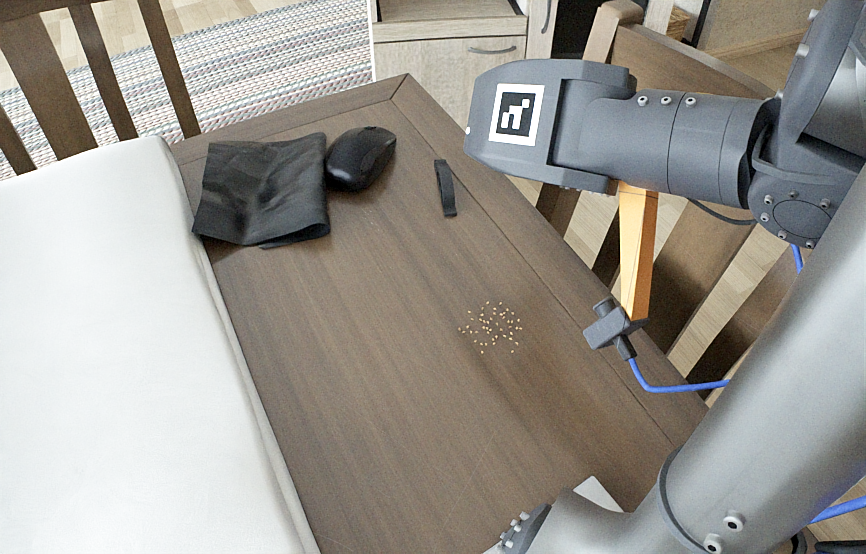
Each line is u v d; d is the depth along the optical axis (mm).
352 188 585
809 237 292
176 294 478
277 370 460
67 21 2537
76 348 436
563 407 444
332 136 657
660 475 188
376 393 449
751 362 145
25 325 450
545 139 376
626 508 392
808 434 126
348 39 2326
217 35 2371
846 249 110
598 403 446
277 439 422
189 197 590
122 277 480
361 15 2474
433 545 375
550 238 558
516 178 1771
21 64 745
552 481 405
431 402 445
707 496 160
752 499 146
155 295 473
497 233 561
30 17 722
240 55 2249
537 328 491
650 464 413
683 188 333
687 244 564
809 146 253
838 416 119
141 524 327
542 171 378
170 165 552
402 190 598
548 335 486
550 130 373
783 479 137
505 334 487
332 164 581
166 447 386
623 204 392
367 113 687
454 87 1536
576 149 365
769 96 440
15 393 409
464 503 395
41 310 459
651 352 476
